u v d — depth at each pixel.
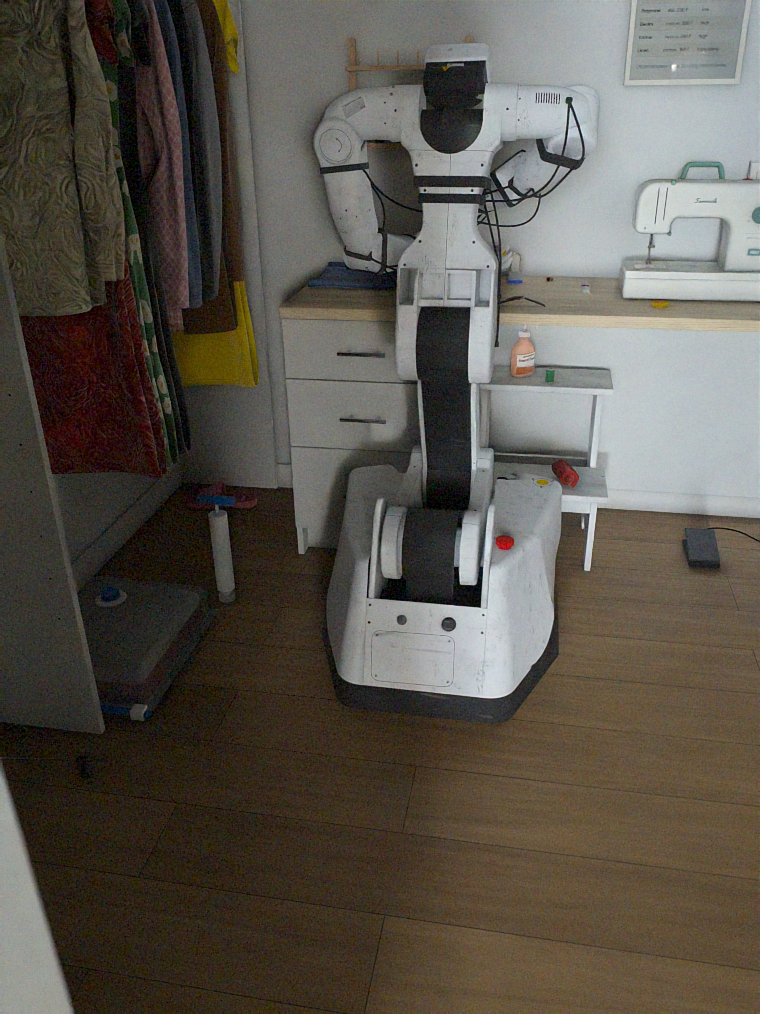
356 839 1.569
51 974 0.293
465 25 2.272
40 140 1.386
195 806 1.648
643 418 2.637
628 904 1.433
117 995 1.299
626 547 2.565
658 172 2.344
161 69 1.545
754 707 1.888
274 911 1.431
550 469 2.486
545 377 2.424
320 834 1.581
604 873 1.491
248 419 2.891
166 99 1.569
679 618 2.213
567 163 1.666
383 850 1.545
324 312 2.181
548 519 1.947
